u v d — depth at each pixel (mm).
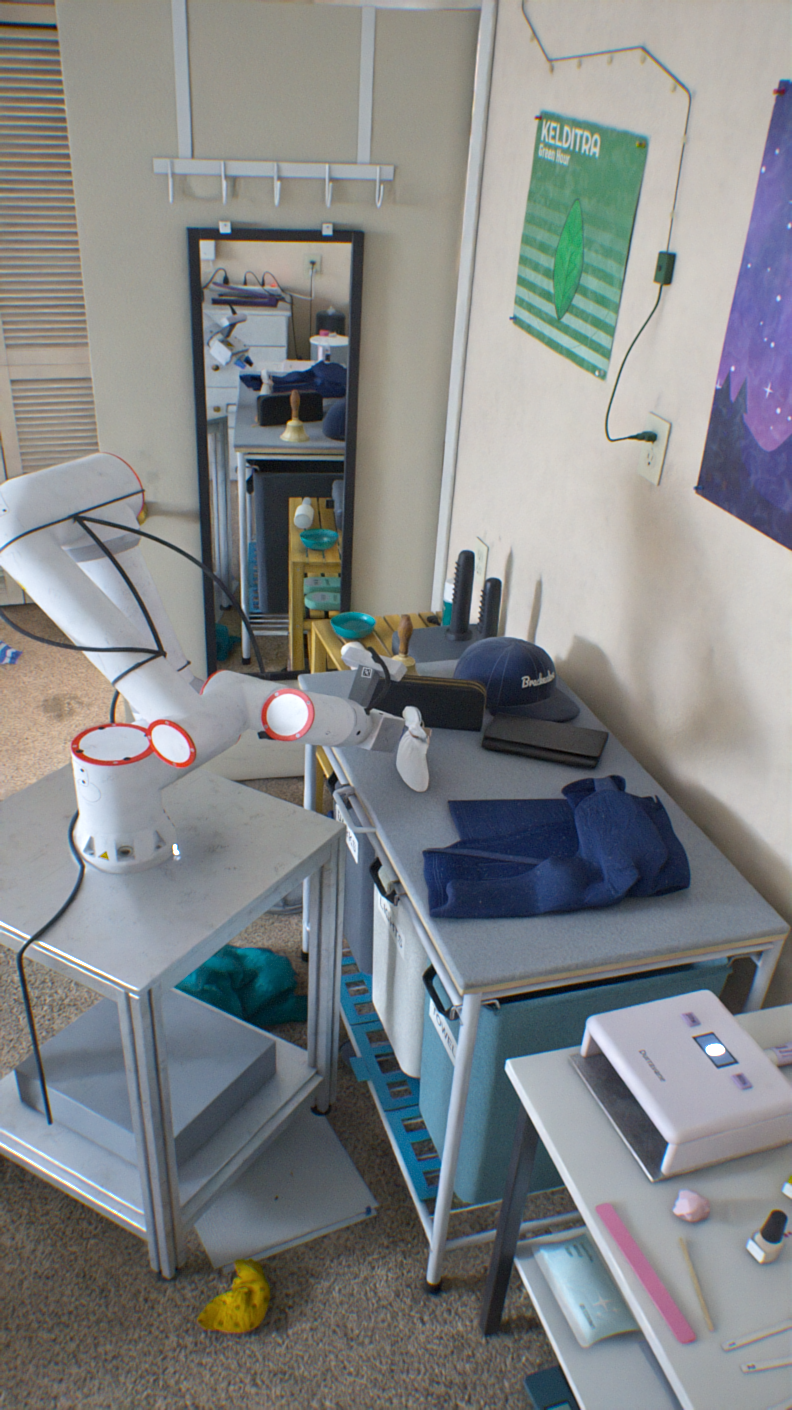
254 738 3169
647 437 1850
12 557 1531
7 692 3629
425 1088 1990
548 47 2033
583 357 2060
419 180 2412
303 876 1802
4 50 3207
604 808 1768
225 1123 2067
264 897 1721
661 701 1971
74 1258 1979
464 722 2027
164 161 2301
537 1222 1935
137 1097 1670
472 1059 1695
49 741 3393
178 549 1596
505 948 1561
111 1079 2024
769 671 1666
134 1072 1638
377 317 2562
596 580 2137
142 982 1532
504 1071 1687
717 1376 1180
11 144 3343
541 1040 1666
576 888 1628
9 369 3682
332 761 2103
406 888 1690
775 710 1665
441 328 2602
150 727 1538
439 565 2905
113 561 1567
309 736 1552
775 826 1704
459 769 1939
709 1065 1427
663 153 1741
